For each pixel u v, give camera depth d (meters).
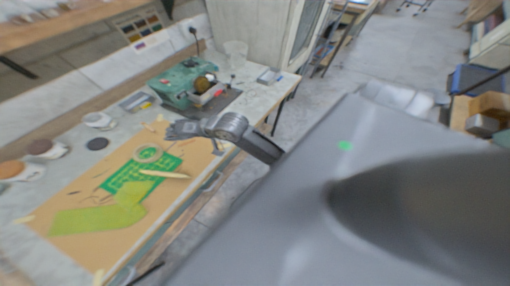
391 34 2.797
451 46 2.614
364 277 0.095
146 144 0.624
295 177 0.127
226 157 0.654
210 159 0.622
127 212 0.503
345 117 0.159
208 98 0.679
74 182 0.570
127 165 0.603
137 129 0.693
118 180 0.573
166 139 0.447
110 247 0.472
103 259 0.457
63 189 0.557
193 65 0.672
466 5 3.492
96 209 0.521
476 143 0.145
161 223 0.513
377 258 0.100
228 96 0.762
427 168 0.056
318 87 2.064
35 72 0.534
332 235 0.106
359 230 0.084
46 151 0.558
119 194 0.536
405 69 2.281
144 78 0.816
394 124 0.155
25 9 0.452
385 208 0.064
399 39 2.711
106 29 0.610
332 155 0.137
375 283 0.094
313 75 2.189
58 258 0.457
